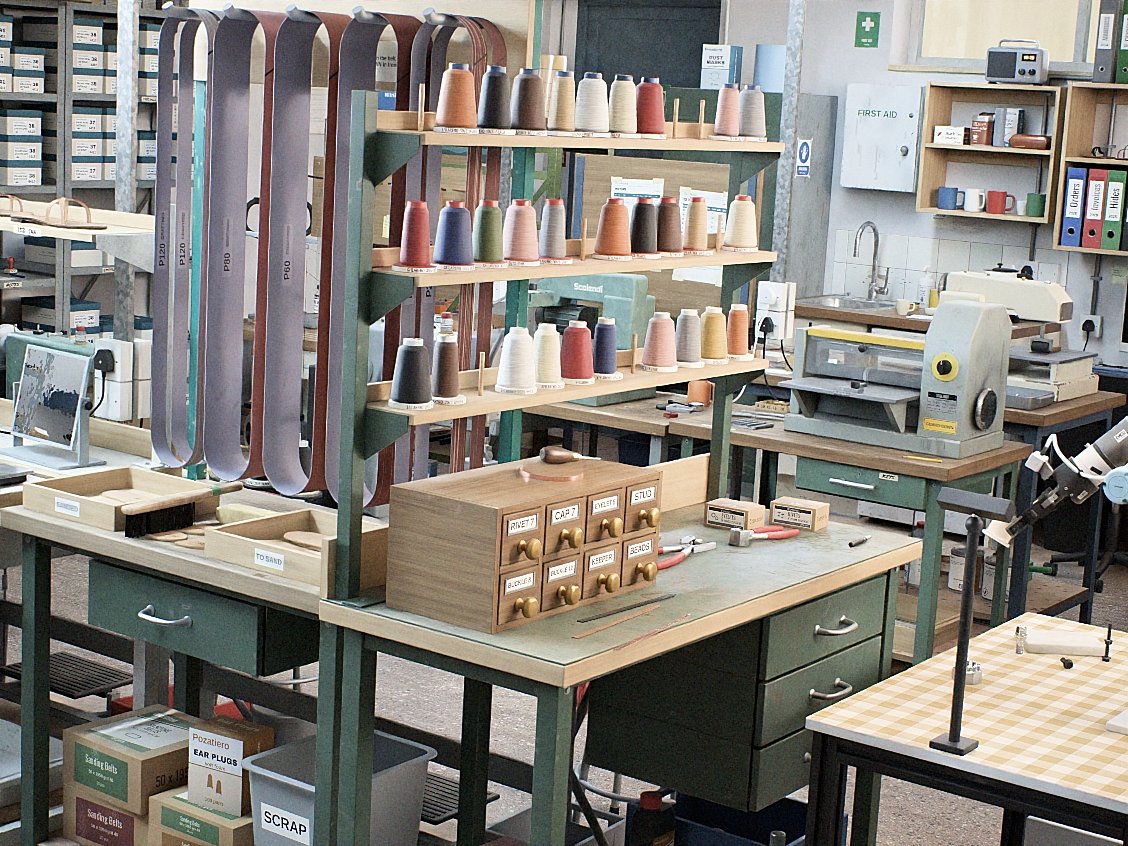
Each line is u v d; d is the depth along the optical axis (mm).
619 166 6389
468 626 2954
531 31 3372
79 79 7786
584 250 3379
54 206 4210
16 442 4141
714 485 3981
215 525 3631
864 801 3816
